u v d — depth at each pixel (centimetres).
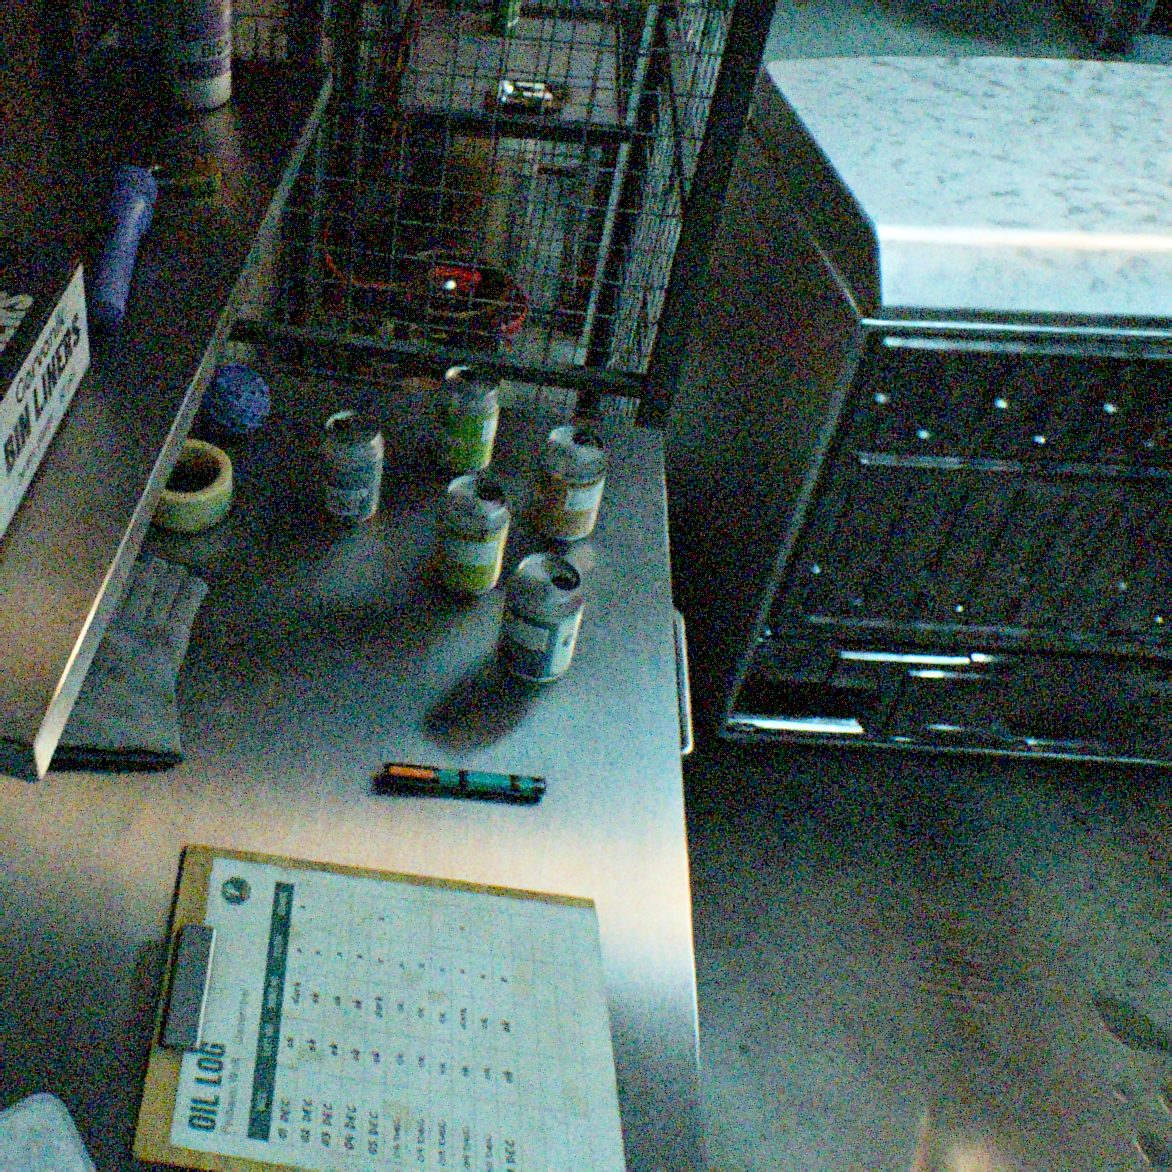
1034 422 163.3
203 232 95.5
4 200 100.0
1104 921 181.3
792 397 176.7
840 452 169.4
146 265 91.7
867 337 160.1
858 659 190.8
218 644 119.1
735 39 128.3
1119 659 187.9
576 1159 82.3
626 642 118.4
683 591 222.2
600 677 115.1
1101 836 192.3
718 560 204.6
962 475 169.4
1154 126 178.8
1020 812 195.9
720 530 204.3
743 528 193.9
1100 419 162.1
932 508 173.1
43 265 75.2
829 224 170.0
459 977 92.3
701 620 211.9
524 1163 82.2
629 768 107.1
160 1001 91.2
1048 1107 161.2
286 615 121.9
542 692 113.8
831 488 172.8
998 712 193.4
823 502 174.5
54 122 110.7
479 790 105.0
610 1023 89.8
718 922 182.1
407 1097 85.6
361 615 121.7
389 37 187.0
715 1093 163.2
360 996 91.2
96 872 100.1
